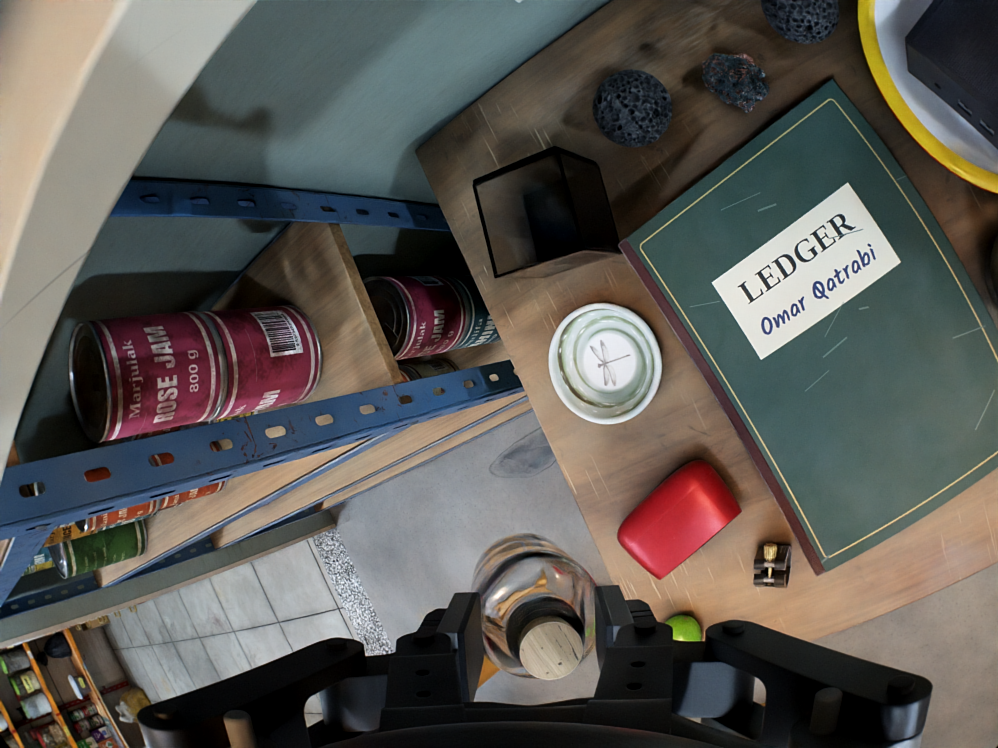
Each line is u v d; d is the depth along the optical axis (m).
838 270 0.395
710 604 0.494
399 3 0.393
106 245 0.489
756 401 0.437
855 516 0.402
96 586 1.148
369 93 0.485
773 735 0.095
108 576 1.085
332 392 0.615
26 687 2.610
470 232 0.580
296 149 0.514
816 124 0.387
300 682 0.106
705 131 0.455
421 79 0.498
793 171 0.402
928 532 0.389
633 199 0.494
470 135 0.568
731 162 0.426
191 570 1.430
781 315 0.421
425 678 0.098
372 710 0.119
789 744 0.081
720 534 0.485
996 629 0.900
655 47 0.465
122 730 3.189
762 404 0.435
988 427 0.340
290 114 0.462
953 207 0.358
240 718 0.086
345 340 0.597
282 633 2.127
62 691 2.985
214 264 0.637
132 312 0.636
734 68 0.415
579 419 0.542
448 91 0.533
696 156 0.462
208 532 0.814
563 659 0.141
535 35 0.499
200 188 0.477
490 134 0.556
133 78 0.068
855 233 0.384
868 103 0.382
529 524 1.489
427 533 1.665
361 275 0.876
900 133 0.372
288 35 0.373
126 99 0.071
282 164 0.525
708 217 0.441
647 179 0.486
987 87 0.266
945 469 0.361
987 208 0.342
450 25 0.442
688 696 0.116
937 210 0.366
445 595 1.660
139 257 0.541
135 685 3.382
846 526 0.406
